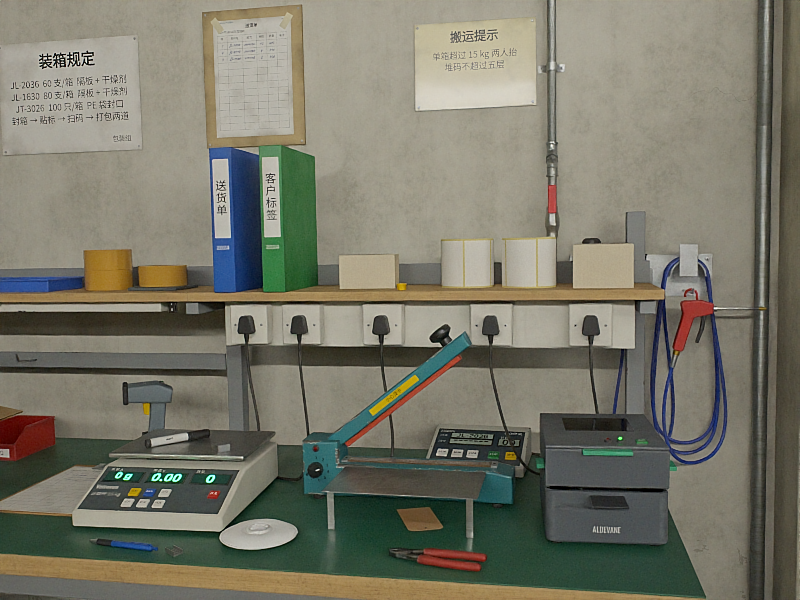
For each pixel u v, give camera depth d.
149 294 1.768
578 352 1.964
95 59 2.142
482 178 1.975
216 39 2.069
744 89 1.846
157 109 2.123
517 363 1.995
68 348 2.229
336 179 2.046
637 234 1.796
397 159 2.012
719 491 1.927
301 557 1.311
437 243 2.009
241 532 1.374
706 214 1.883
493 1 1.937
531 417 1.999
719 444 1.863
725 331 1.895
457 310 1.699
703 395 1.916
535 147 1.945
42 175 2.203
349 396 2.085
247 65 2.058
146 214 2.153
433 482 1.471
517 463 1.720
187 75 2.100
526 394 1.997
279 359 2.113
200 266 1.996
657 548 1.321
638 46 1.882
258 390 2.132
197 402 2.168
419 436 2.057
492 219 1.979
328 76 2.029
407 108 1.997
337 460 1.592
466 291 1.634
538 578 1.214
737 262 1.878
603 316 1.606
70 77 2.160
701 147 1.873
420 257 2.020
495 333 1.627
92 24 2.140
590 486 1.323
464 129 1.974
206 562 1.298
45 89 2.176
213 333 2.143
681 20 1.860
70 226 2.199
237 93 2.069
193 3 2.081
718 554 1.939
